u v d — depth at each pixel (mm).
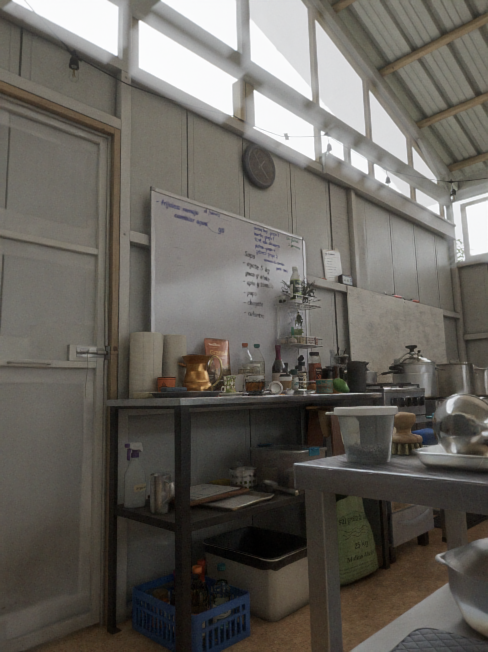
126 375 2138
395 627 936
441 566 2522
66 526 1946
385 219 4142
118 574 2000
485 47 3971
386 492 709
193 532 2351
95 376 2091
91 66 2261
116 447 2030
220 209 2652
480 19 3724
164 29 2556
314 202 3419
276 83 3180
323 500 801
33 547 1848
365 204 3929
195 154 2663
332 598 787
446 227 4879
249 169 2903
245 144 2970
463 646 819
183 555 1637
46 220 2040
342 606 2079
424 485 671
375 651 851
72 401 2026
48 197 2059
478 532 3106
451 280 5007
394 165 4268
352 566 2295
